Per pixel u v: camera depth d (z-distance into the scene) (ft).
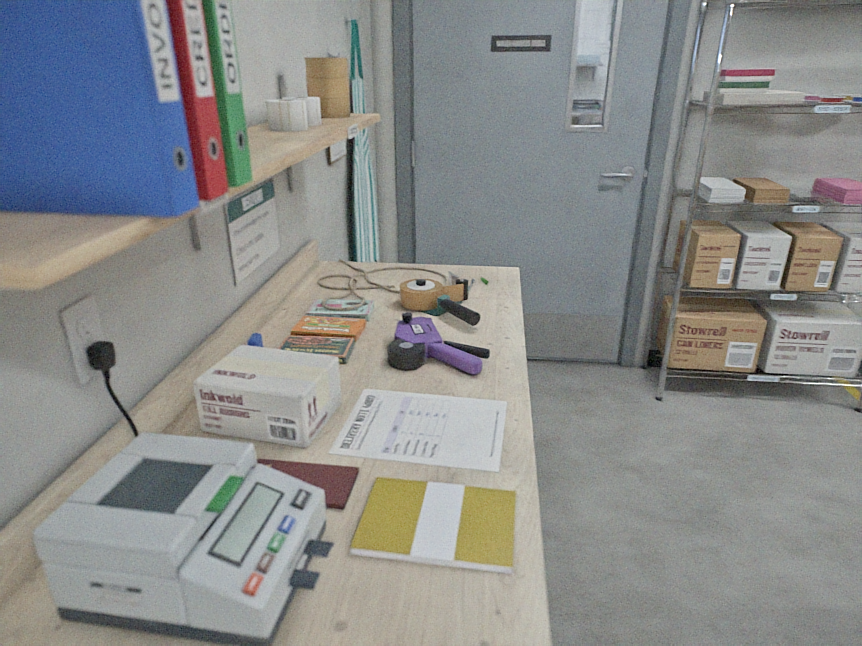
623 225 9.617
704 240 8.531
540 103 9.038
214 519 2.342
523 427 3.486
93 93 1.818
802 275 8.590
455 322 4.881
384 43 8.940
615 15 8.489
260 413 3.281
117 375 3.150
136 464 2.462
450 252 10.102
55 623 2.302
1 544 2.362
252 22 4.663
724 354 9.156
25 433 2.554
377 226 9.027
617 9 8.448
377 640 2.218
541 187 9.519
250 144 3.612
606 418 9.009
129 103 1.818
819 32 8.319
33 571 2.532
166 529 2.108
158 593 2.117
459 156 9.467
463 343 4.519
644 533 6.839
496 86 9.010
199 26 2.050
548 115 9.091
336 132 4.215
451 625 2.275
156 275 3.469
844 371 9.064
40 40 1.775
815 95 8.151
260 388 3.244
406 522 2.724
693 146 9.043
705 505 7.271
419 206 9.850
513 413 3.624
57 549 2.118
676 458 8.115
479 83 9.019
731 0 7.282
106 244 1.761
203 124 2.100
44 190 1.958
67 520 2.155
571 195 9.518
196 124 2.067
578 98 25.632
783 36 8.378
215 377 3.359
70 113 1.850
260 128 4.441
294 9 5.583
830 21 8.258
